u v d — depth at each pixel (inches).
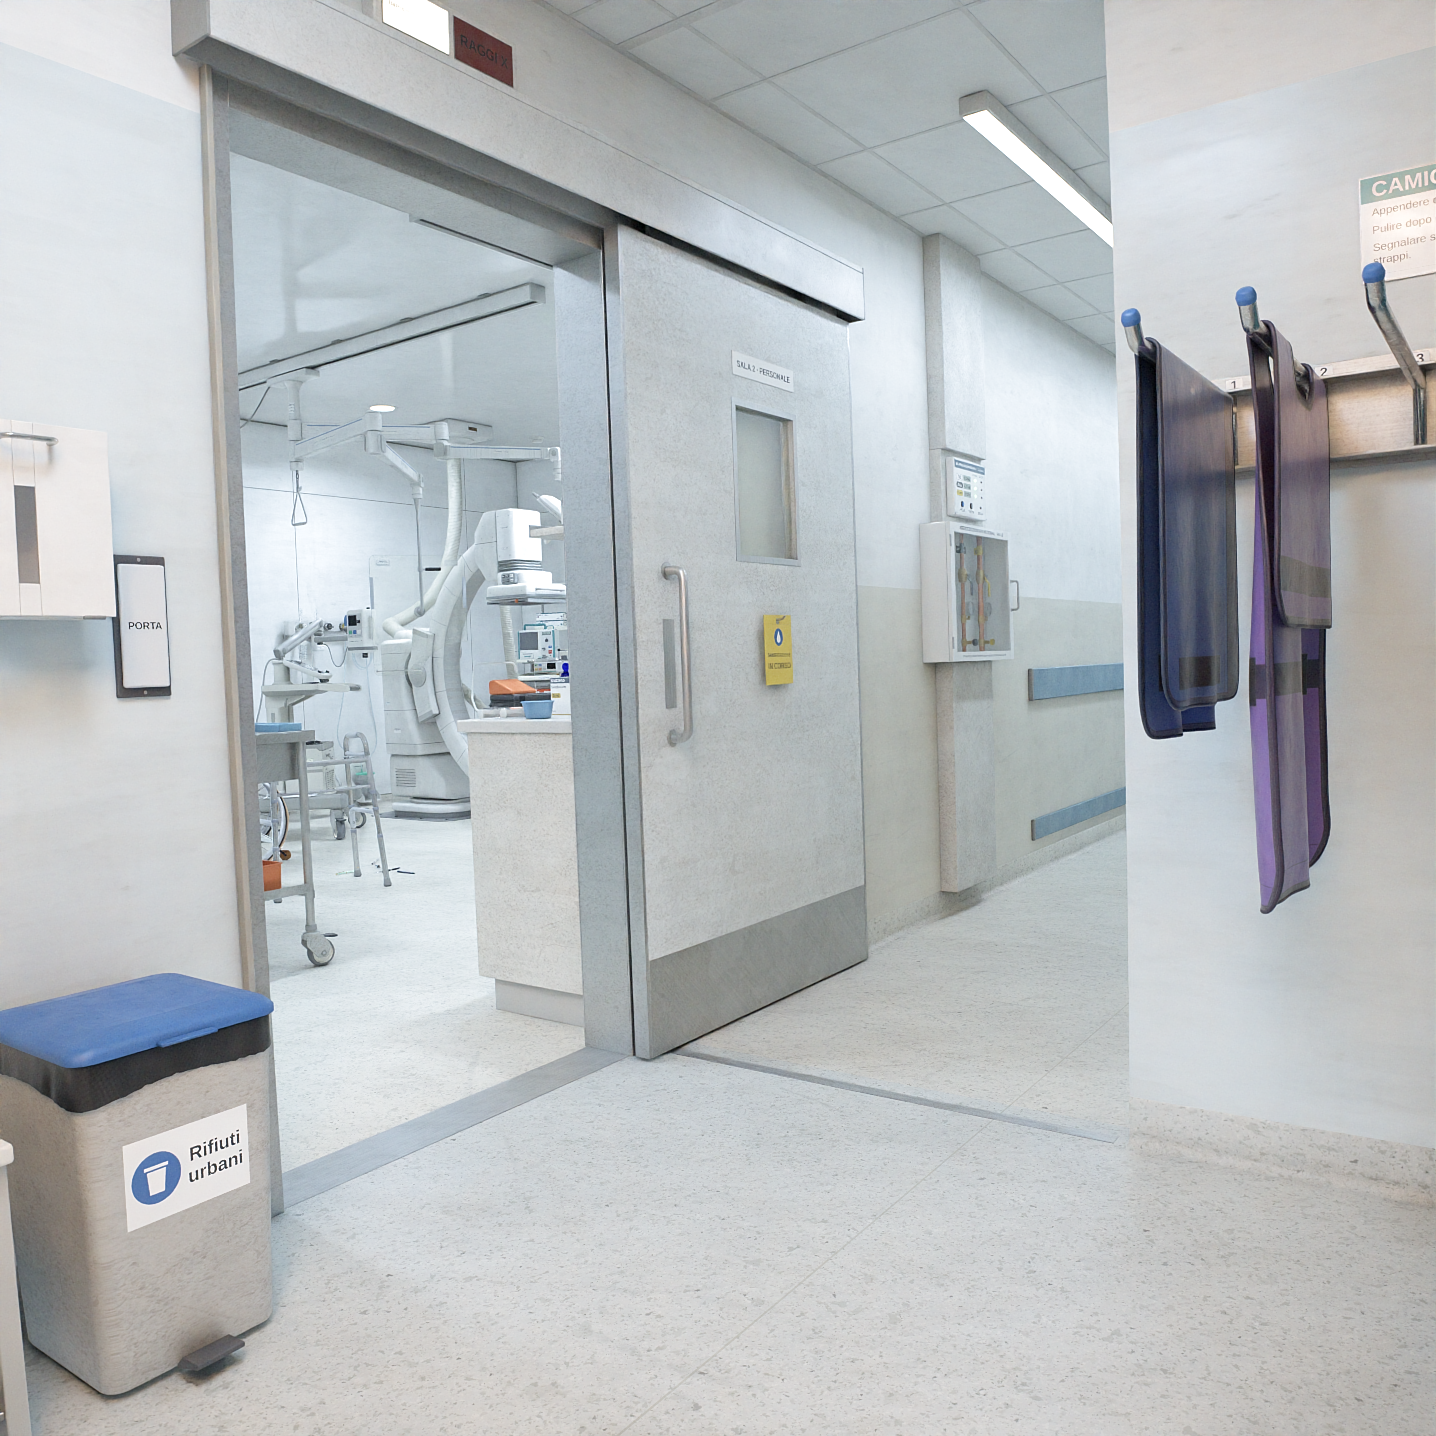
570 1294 76.91
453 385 314.17
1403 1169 85.33
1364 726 85.44
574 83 117.18
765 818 139.75
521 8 111.08
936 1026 130.63
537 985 137.69
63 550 72.17
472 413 349.47
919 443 180.21
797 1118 105.73
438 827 313.84
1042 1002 137.99
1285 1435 59.78
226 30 81.12
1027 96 135.64
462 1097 113.74
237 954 87.27
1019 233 181.00
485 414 351.56
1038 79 131.56
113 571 74.75
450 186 103.70
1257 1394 63.32
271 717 297.31
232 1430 63.35
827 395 151.64
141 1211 66.59
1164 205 91.37
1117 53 92.65
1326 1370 65.09
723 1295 76.18
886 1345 69.80
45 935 75.94
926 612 180.05
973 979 149.00
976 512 189.39
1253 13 86.61
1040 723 221.77
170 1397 66.43
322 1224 87.81
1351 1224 81.68
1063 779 232.04
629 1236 84.66
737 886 135.02
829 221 158.27
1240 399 88.84
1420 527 82.55
